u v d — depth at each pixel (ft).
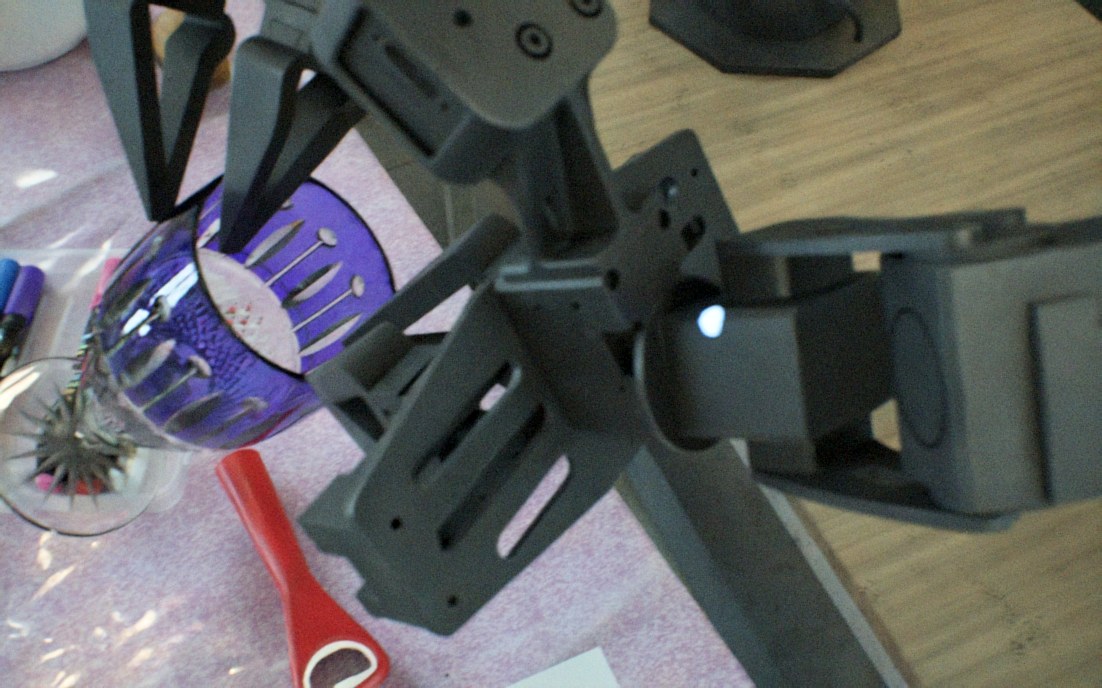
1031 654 1.927
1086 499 0.635
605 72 2.897
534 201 0.761
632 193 0.819
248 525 1.670
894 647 1.947
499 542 1.708
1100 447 0.630
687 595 1.659
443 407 0.812
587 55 0.736
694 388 0.802
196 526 1.726
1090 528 2.078
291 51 1.111
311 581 1.624
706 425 0.802
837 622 3.390
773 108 2.809
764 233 0.806
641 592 1.657
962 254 0.637
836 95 2.840
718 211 1.051
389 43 0.701
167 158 1.285
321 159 1.251
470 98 0.679
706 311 0.786
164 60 1.294
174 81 1.288
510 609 1.641
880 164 2.683
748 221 2.566
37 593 1.658
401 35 0.672
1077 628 1.956
